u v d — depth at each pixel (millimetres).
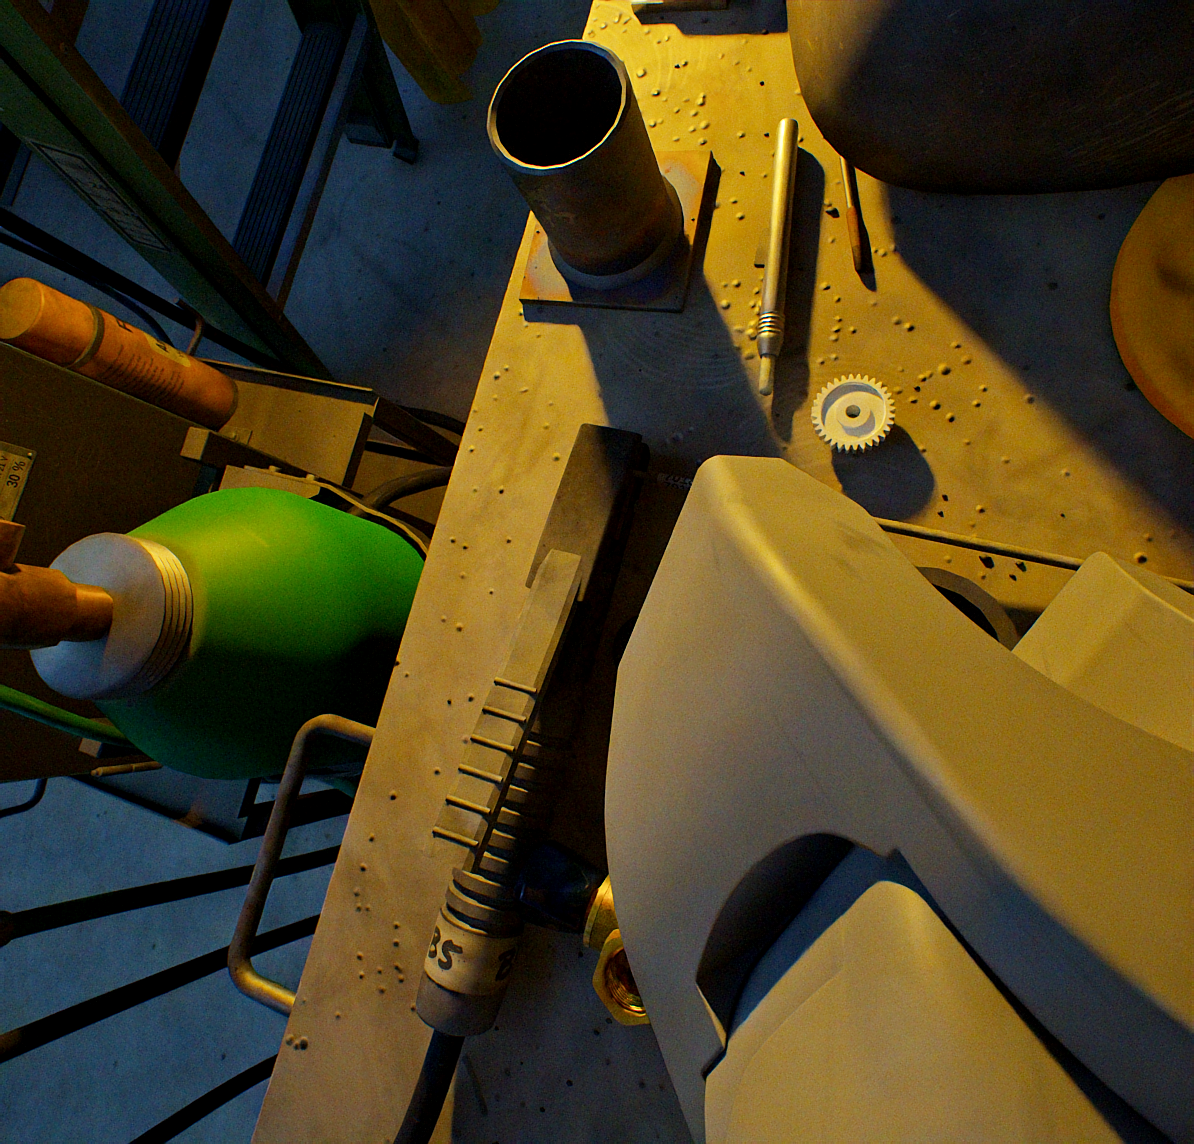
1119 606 139
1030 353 316
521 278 386
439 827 267
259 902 370
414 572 504
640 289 362
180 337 1650
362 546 456
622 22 398
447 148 1554
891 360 331
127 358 687
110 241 1756
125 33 1865
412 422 831
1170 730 124
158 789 752
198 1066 1336
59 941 1454
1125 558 294
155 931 1405
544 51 302
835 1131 69
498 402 377
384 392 1488
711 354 353
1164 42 234
